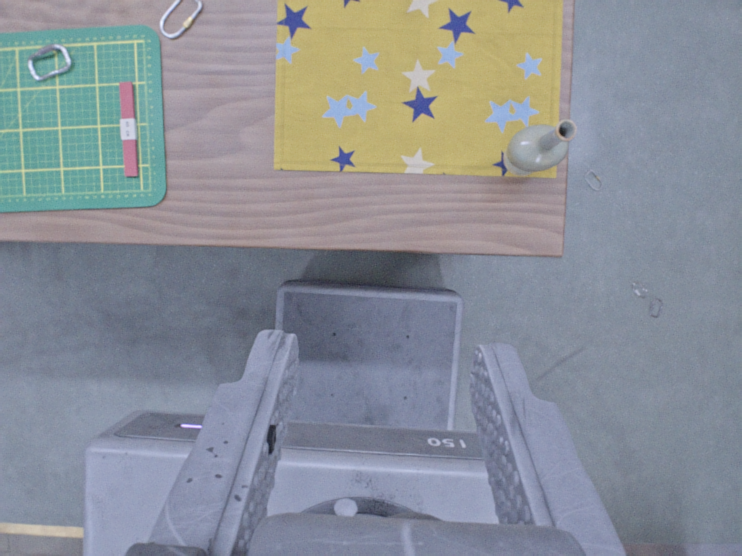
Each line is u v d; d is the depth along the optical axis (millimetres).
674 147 1343
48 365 1389
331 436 410
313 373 1132
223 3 587
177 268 1369
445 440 416
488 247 606
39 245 1366
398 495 368
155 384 1391
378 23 587
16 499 1416
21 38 587
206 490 88
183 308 1377
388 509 367
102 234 606
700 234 1359
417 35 588
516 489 98
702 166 1347
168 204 603
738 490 1409
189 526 81
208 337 1382
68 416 1398
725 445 1400
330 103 593
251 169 600
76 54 588
